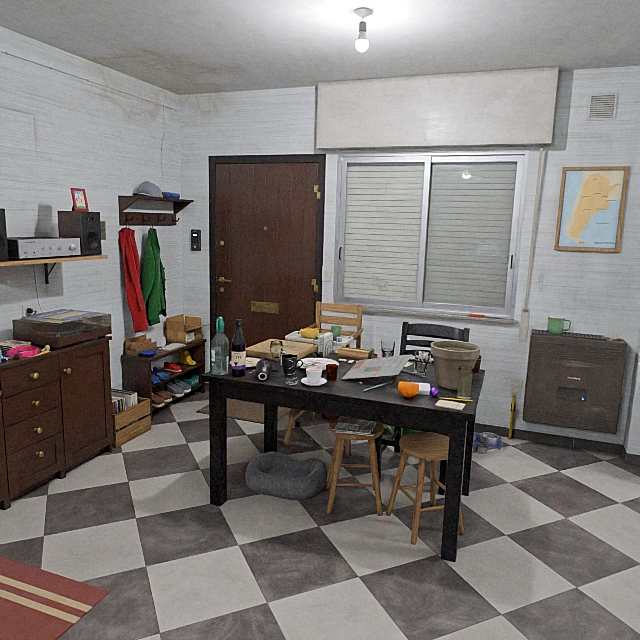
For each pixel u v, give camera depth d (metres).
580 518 2.941
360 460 3.580
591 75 3.498
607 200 3.569
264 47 3.245
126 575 2.370
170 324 4.574
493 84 3.592
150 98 4.235
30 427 2.943
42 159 3.344
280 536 2.695
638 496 3.202
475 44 3.085
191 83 4.167
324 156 4.207
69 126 3.517
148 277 4.212
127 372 4.171
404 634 2.076
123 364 4.172
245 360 2.832
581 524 2.881
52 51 3.344
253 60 3.517
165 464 3.442
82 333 3.197
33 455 2.986
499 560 2.551
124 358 4.144
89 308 3.822
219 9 2.675
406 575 2.423
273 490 3.043
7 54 3.056
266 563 2.480
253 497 3.065
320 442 3.853
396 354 4.255
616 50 3.119
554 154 3.645
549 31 2.847
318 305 3.967
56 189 3.463
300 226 4.373
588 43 3.015
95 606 2.177
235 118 4.427
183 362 4.757
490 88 3.603
